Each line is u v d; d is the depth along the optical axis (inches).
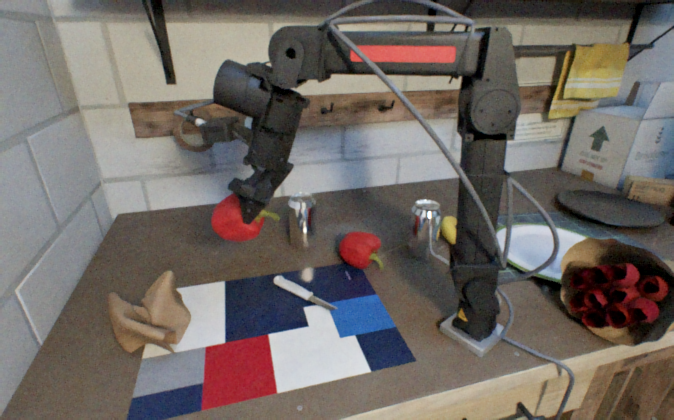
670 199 42.97
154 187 41.93
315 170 46.34
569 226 38.61
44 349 23.70
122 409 19.87
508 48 15.83
